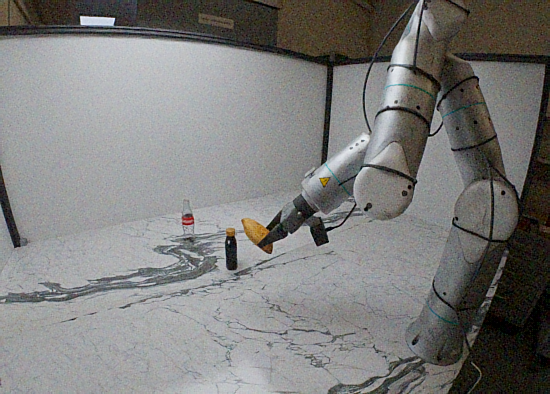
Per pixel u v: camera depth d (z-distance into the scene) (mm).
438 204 1229
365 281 795
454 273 434
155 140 1115
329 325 612
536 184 1559
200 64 1125
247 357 511
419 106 380
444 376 436
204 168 1315
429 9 356
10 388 317
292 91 1505
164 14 1217
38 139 792
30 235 855
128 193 1105
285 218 567
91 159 957
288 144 1610
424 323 506
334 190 538
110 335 515
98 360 442
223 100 1261
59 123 830
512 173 898
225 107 1280
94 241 936
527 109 791
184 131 1189
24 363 378
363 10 2327
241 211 1345
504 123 886
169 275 779
